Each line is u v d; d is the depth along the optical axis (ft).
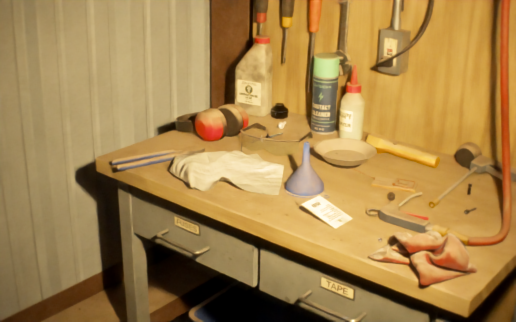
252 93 6.726
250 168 5.520
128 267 6.170
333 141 5.951
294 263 4.941
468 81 5.736
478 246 4.542
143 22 6.821
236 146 6.086
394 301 4.490
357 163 5.620
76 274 6.951
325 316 4.897
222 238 5.327
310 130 6.485
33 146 6.299
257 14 6.713
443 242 4.149
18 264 6.364
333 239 4.611
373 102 6.365
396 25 5.881
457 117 5.888
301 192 5.176
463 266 4.117
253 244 5.140
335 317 4.841
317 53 6.596
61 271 6.771
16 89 5.893
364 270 4.386
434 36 5.814
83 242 6.906
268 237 4.821
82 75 6.405
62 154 6.449
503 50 4.577
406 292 4.231
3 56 5.713
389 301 4.515
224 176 5.423
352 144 5.944
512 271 5.477
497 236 4.549
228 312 7.341
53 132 6.309
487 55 5.569
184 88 7.479
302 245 4.650
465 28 5.622
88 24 6.332
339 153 5.858
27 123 6.191
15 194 6.145
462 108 5.837
